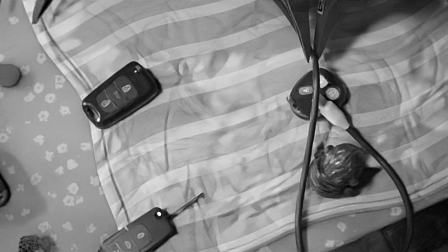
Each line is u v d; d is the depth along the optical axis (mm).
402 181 778
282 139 790
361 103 801
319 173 739
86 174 781
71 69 807
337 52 816
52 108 799
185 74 809
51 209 771
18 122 795
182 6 830
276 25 824
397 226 1644
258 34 821
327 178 736
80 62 810
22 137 791
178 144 789
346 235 765
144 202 772
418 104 801
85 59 812
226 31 822
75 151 787
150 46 817
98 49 816
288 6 768
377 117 797
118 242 747
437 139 791
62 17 825
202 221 767
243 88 805
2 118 796
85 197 774
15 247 761
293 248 761
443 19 827
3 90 805
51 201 773
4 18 827
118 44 818
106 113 779
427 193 775
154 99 801
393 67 812
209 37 820
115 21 825
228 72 810
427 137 791
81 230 765
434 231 1642
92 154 786
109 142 788
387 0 833
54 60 809
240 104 800
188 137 791
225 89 805
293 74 809
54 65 812
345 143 743
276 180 779
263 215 769
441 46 818
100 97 783
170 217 758
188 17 827
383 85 806
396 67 812
